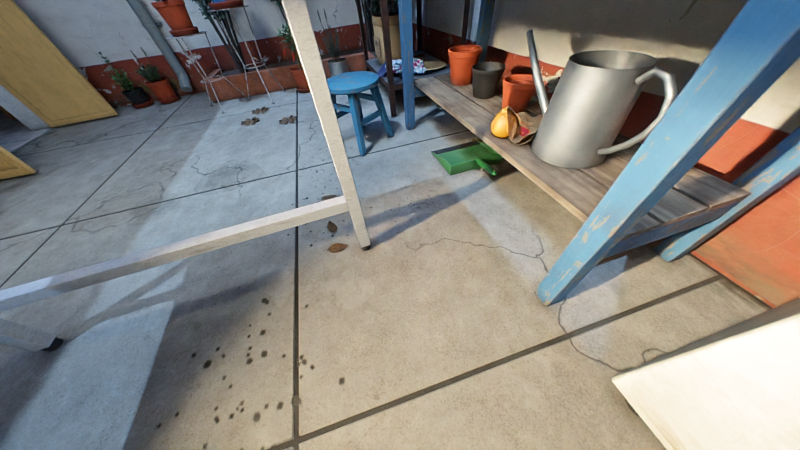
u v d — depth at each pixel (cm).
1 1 144.7
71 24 177.7
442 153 110.9
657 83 62.3
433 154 111.1
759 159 50.1
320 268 72.6
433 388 49.3
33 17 170.7
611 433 42.2
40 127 191.8
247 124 157.2
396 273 69.0
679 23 55.8
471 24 126.6
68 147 159.5
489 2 101.5
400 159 111.6
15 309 72.3
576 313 56.8
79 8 173.8
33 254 89.1
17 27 152.7
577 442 41.9
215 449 45.6
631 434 41.9
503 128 66.7
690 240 57.9
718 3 49.8
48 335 61.2
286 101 184.8
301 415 48.0
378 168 108.0
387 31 115.6
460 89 101.7
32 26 154.0
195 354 58.2
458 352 53.3
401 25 99.3
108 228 95.5
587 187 52.3
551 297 55.5
